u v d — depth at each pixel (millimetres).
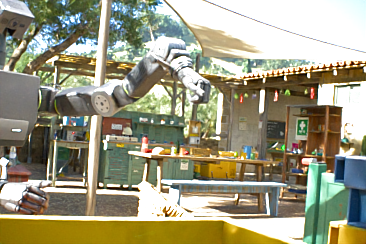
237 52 8190
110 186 9251
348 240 652
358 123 10695
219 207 7489
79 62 11448
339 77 11379
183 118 9942
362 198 667
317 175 1631
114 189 8817
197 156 6938
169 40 1294
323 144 8420
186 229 512
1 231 431
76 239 462
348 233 654
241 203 8153
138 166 8945
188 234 513
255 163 7511
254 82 14339
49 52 7958
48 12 7209
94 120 4602
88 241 467
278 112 17125
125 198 7712
